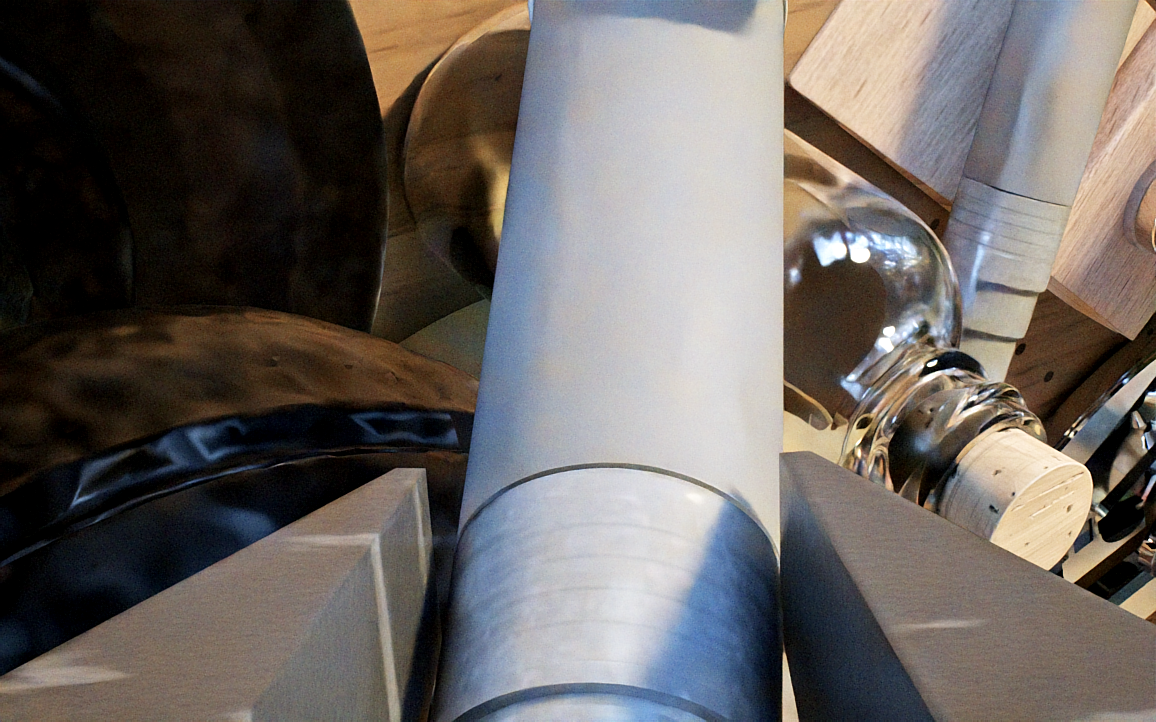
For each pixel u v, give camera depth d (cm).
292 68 25.0
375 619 9.5
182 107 25.2
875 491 9.7
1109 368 40.3
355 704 9.2
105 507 13.7
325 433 14.7
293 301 26.9
